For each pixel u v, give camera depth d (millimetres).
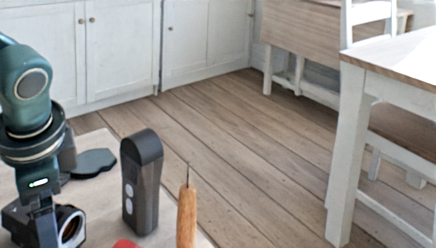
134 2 2299
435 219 1244
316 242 1438
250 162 1890
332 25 2108
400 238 1481
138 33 2367
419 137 1333
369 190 1728
